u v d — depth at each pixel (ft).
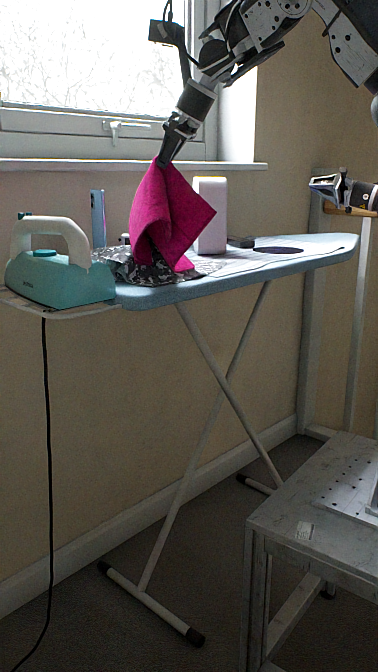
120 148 5.046
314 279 6.916
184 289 3.245
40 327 4.227
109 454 5.063
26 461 4.388
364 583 2.872
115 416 5.020
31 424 4.351
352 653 4.175
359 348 6.841
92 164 4.136
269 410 7.035
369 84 2.368
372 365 9.239
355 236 5.656
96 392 4.788
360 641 4.282
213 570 5.019
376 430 6.865
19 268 3.170
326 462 3.891
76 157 4.720
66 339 4.433
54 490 4.665
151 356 5.209
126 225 4.652
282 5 2.347
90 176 4.281
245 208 5.808
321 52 6.252
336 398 8.454
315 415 8.039
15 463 4.314
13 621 4.439
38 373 4.300
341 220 7.410
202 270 3.648
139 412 5.245
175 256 3.293
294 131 6.179
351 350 6.870
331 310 7.732
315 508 3.366
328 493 3.465
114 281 3.038
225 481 6.437
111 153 4.983
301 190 6.533
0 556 4.391
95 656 4.130
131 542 5.381
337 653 4.174
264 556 3.264
